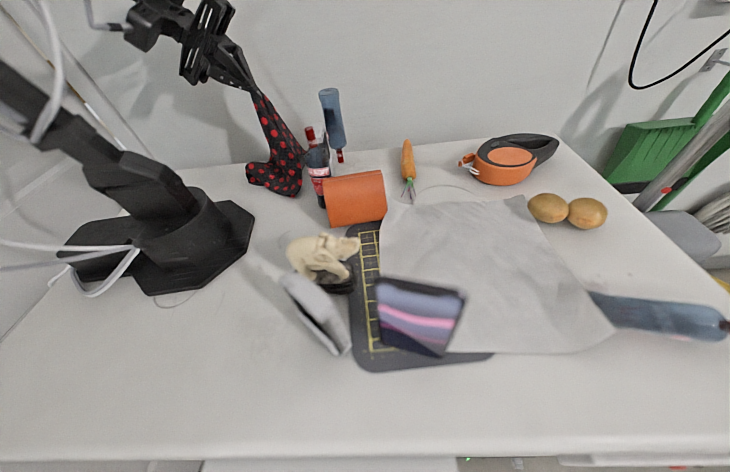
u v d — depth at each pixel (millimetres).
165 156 730
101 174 320
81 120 277
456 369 287
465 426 253
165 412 290
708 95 619
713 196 859
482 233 409
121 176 325
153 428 281
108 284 378
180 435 274
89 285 429
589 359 279
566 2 491
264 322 350
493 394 268
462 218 435
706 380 256
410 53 550
